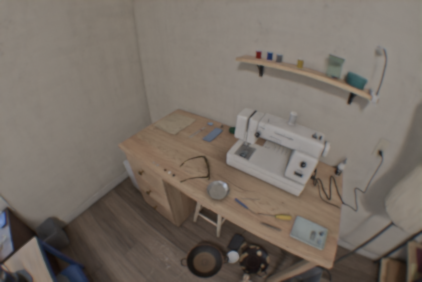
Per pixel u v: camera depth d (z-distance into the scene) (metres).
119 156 1.621
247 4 0.650
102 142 1.403
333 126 0.702
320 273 0.694
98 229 1.275
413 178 0.266
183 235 1.266
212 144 0.996
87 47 0.965
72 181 1.247
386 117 0.462
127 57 1.279
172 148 0.982
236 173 0.808
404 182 0.312
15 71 0.606
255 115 0.683
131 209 1.467
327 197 0.625
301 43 0.609
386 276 0.463
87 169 1.351
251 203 0.667
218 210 0.654
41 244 0.631
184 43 1.027
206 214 1.417
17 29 0.491
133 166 1.111
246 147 0.822
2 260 0.410
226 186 0.729
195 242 1.213
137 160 0.928
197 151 0.952
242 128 0.711
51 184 1.074
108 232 1.262
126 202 1.552
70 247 1.090
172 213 1.148
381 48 0.316
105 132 1.395
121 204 1.508
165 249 1.168
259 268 0.953
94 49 1.017
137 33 1.228
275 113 0.906
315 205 0.611
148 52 1.279
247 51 0.811
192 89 1.213
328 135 0.743
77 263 0.902
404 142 0.413
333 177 0.711
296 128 0.597
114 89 1.311
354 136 0.634
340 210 0.561
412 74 0.270
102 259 1.055
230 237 1.228
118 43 1.151
